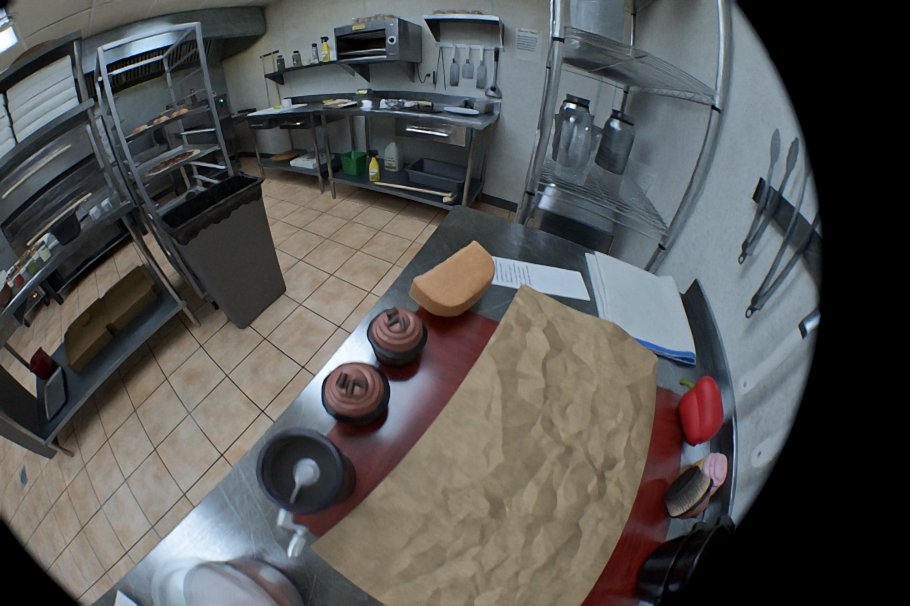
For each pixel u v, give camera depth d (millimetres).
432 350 289
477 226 480
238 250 1166
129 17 893
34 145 393
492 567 103
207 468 782
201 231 949
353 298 1551
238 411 1018
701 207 265
